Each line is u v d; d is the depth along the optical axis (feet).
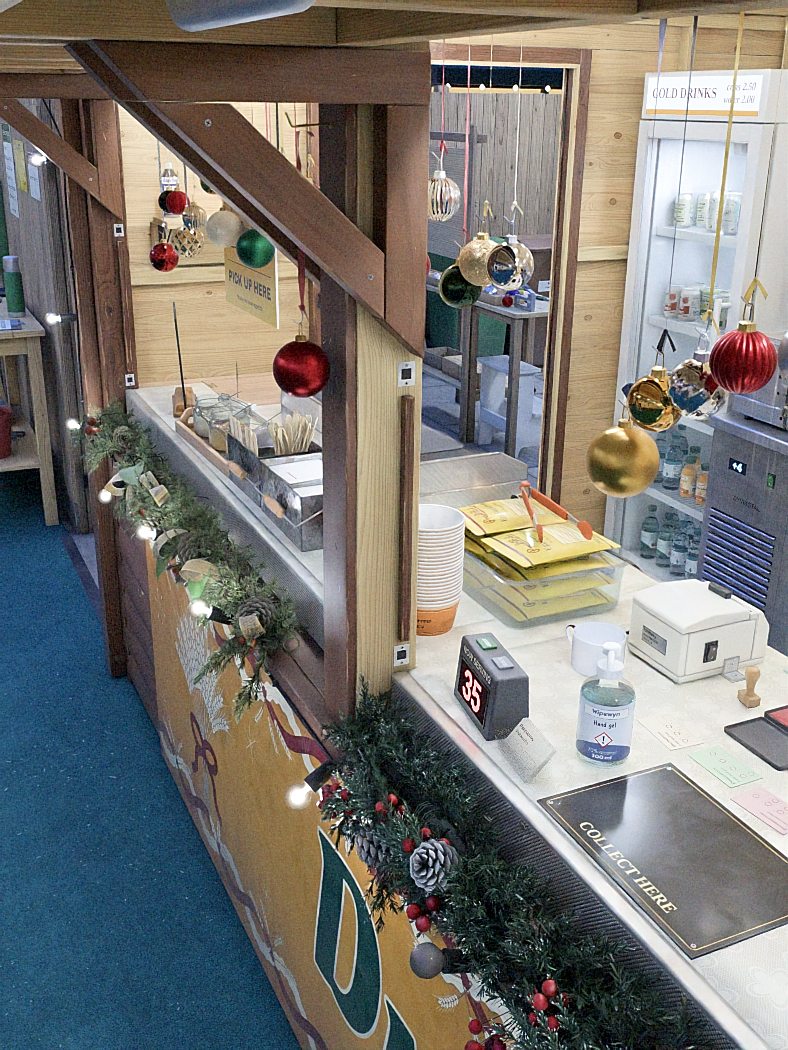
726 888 4.021
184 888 8.872
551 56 11.842
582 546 6.020
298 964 7.114
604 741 4.688
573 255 12.786
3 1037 7.443
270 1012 7.676
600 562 6.114
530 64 11.770
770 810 4.479
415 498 5.247
